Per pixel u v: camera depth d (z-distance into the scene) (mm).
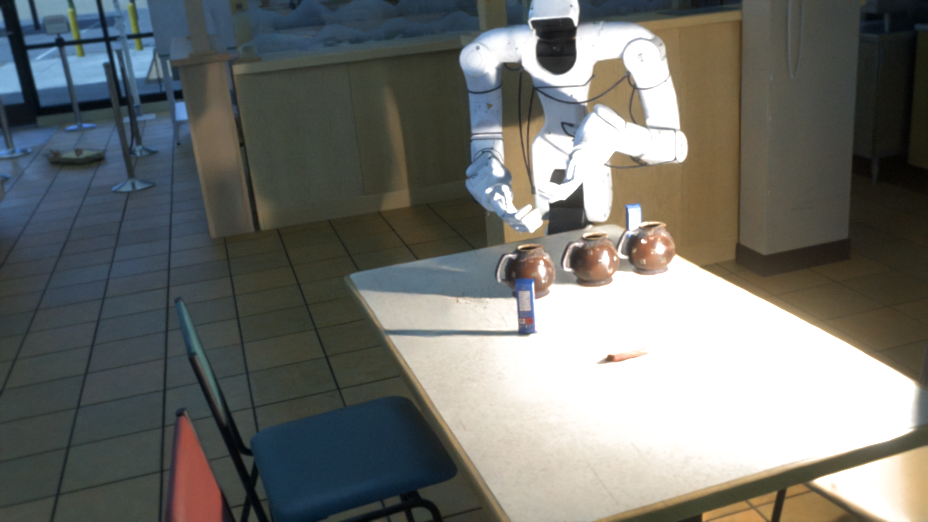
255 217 5676
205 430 3092
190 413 3221
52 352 3867
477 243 4800
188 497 1269
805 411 1423
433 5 5381
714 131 4016
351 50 5273
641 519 1210
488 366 1670
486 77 2516
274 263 4766
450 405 1539
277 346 3723
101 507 2694
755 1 3712
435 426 1501
